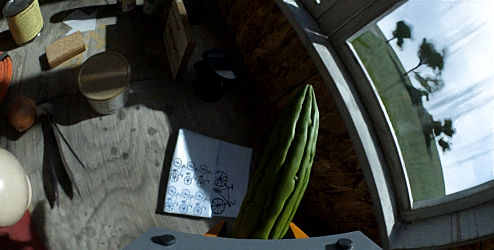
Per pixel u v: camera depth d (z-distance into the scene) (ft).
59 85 0.841
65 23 0.928
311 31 1.338
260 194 0.337
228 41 1.937
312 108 0.416
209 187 1.214
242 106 1.701
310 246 0.165
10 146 0.475
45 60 0.778
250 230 0.317
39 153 0.641
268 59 1.679
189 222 1.092
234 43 1.977
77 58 0.971
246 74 1.889
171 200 1.046
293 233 0.336
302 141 0.363
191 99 1.443
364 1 1.096
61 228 0.585
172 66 1.383
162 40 1.475
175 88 1.397
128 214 0.897
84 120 0.916
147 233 0.173
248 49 1.862
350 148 1.232
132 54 1.270
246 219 0.330
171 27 1.253
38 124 0.678
